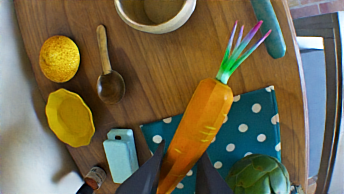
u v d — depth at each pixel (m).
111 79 0.258
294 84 0.233
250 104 0.247
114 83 0.262
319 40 0.728
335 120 0.256
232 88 0.246
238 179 0.208
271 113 0.247
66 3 0.236
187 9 0.158
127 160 0.261
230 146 0.270
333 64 0.238
